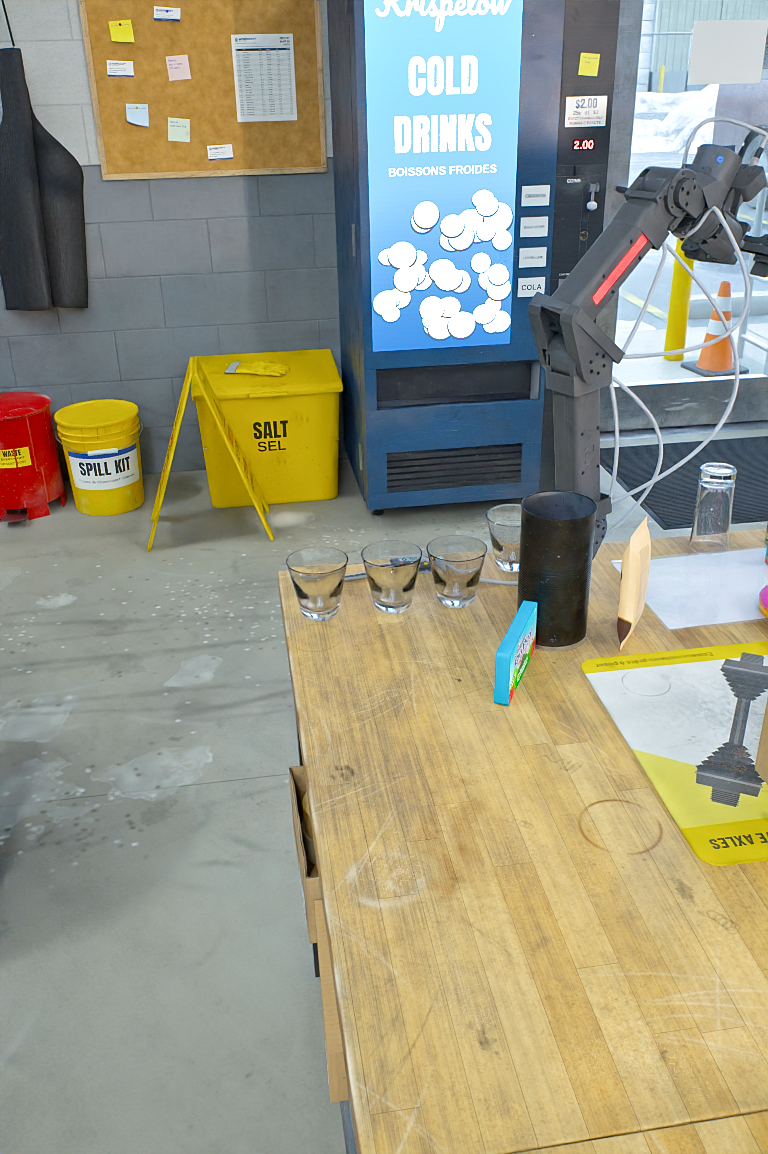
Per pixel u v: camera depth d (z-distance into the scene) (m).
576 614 1.397
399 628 1.479
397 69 3.015
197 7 3.509
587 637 1.446
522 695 1.319
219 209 3.825
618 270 1.351
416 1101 0.812
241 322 4.027
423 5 2.950
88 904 2.092
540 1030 0.868
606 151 3.216
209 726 2.640
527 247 3.313
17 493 3.792
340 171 3.574
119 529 3.754
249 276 3.952
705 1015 0.879
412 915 0.986
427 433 3.550
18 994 1.893
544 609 1.389
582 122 3.165
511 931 0.966
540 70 3.079
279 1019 1.834
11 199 3.601
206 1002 1.870
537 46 3.048
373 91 3.032
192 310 3.976
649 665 1.373
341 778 1.175
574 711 1.285
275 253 3.929
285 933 2.013
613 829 1.090
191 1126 1.653
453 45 3.010
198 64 3.587
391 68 3.011
